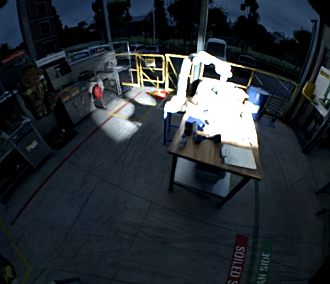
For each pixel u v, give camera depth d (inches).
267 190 62.82
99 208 59.86
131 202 62.61
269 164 75.56
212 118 52.17
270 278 30.65
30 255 37.25
